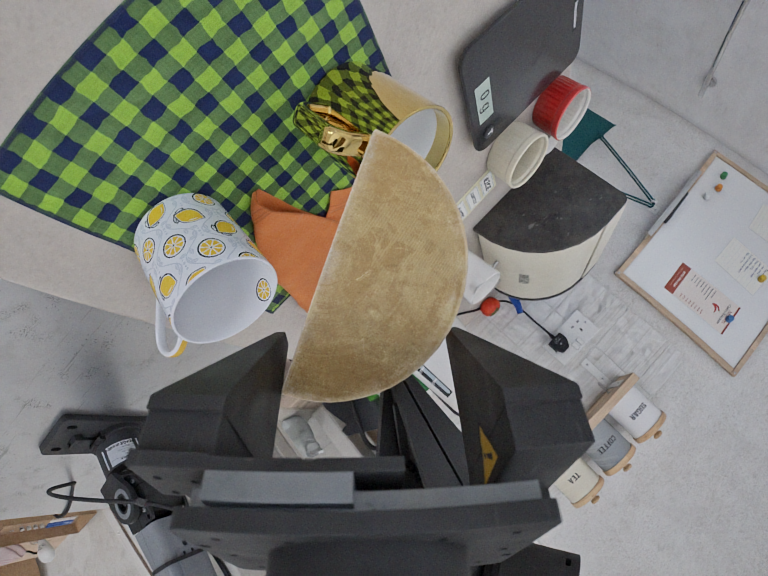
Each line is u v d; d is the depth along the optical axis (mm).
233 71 250
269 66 265
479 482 145
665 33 956
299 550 95
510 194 700
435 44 351
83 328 368
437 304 190
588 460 973
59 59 178
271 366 175
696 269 1005
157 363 479
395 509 98
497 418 123
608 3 1033
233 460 102
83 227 250
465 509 92
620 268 1079
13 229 217
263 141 305
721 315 947
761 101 854
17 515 471
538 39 417
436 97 405
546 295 920
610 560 880
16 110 179
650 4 921
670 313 996
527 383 121
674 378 960
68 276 266
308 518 92
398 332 190
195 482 109
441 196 190
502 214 694
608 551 889
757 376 877
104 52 191
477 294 738
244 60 250
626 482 928
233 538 94
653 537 860
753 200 989
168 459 102
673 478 888
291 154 333
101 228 261
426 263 189
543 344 1095
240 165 307
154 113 235
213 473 100
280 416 3201
